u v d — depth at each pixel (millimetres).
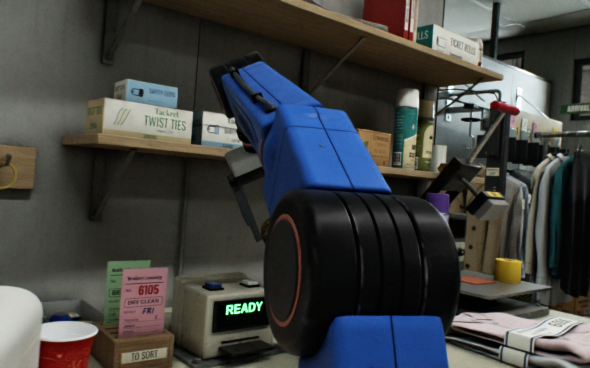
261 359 905
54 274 1054
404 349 332
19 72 999
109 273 863
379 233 347
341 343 322
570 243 2648
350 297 330
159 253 1198
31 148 999
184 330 908
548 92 4797
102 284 1117
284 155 460
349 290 330
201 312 869
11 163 978
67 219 1066
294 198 369
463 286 1354
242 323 899
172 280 1222
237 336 899
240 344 896
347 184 407
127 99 999
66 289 1070
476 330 1034
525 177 3540
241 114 639
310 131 463
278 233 386
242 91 635
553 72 4818
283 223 378
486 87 4125
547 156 2886
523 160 3699
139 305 820
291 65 1422
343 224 343
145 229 1174
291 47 1419
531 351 949
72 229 1073
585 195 2776
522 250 3431
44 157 1033
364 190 407
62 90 1050
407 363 329
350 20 1208
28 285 1024
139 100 1013
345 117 502
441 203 1404
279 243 381
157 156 1185
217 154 1044
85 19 1073
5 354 445
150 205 1179
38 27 1017
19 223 1010
